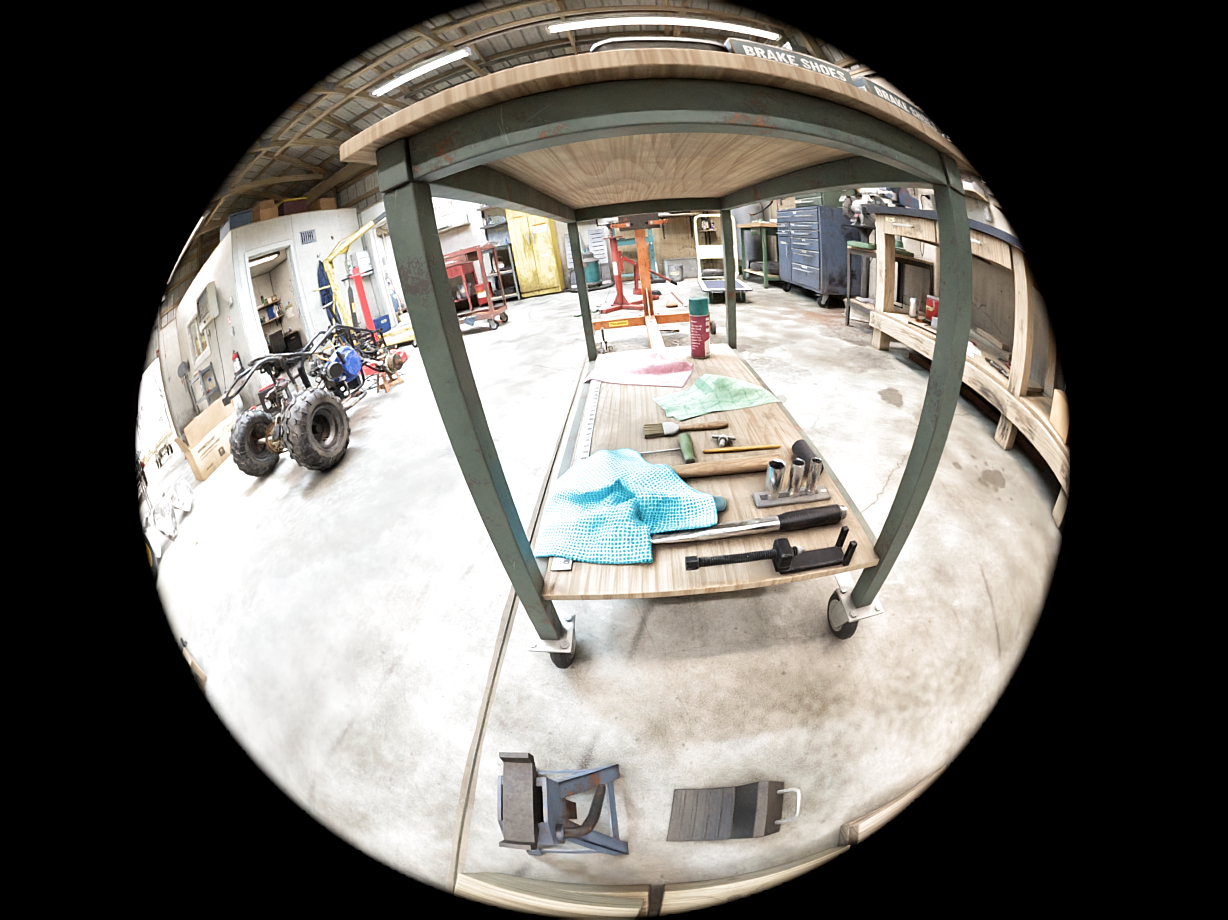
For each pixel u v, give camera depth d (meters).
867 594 0.449
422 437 1.539
